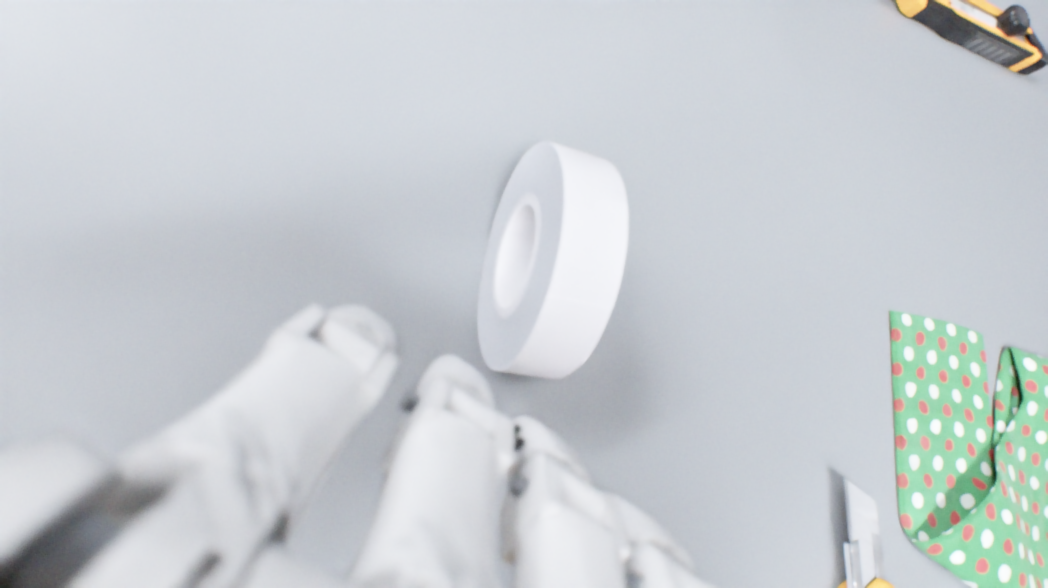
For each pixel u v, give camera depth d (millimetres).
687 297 243
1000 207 357
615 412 218
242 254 176
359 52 204
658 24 267
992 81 382
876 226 304
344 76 200
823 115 304
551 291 142
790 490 246
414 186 203
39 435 148
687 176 257
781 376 256
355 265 189
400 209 199
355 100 200
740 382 246
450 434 70
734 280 256
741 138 275
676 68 267
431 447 67
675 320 238
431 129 210
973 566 263
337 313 85
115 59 172
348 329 78
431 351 194
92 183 164
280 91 190
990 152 364
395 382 187
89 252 160
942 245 325
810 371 264
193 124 177
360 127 199
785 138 288
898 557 264
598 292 146
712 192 261
